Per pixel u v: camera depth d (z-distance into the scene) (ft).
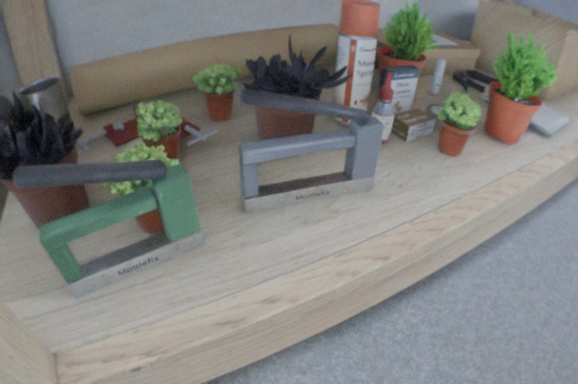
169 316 0.988
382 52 2.269
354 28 1.577
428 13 3.479
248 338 1.030
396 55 2.161
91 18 2.108
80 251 1.160
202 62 2.139
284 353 1.551
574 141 1.942
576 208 2.383
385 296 1.354
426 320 1.679
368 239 1.256
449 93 2.392
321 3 2.883
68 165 0.822
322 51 1.370
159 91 2.129
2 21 1.774
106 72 1.886
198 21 2.510
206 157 1.646
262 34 2.321
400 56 2.109
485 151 1.760
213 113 1.894
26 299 0.975
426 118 1.817
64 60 2.179
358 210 1.370
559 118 2.085
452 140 1.635
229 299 1.040
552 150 1.819
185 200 1.049
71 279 0.957
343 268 1.143
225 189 1.458
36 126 1.071
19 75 2.054
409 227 1.297
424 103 2.214
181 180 1.000
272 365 1.501
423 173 1.577
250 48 2.262
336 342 1.597
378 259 1.174
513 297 1.759
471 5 3.687
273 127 1.544
